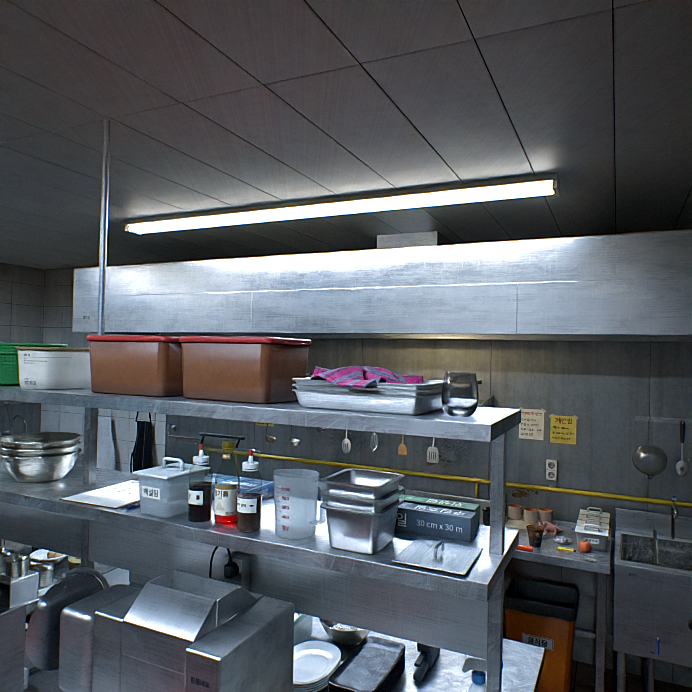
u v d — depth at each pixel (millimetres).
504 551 1336
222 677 1160
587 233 3442
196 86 1646
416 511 1455
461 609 1351
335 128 1931
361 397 1321
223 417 1426
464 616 1347
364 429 1260
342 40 1388
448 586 1173
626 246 2529
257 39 1392
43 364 1790
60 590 1541
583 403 3470
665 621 2663
